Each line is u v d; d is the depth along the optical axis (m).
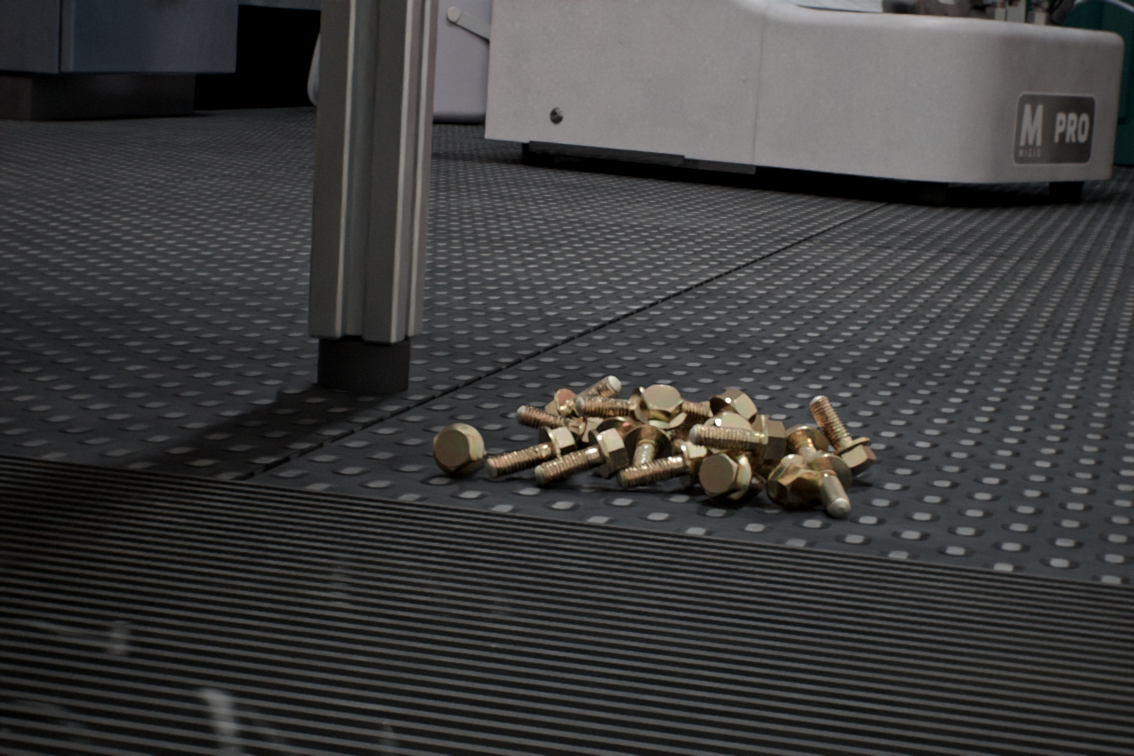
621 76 2.435
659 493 0.741
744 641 0.536
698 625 0.548
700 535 0.648
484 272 1.389
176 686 0.476
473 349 1.048
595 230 1.743
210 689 0.474
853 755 0.455
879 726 0.478
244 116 3.376
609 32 2.440
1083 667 0.531
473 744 0.450
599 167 2.598
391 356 0.908
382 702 0.473
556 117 2.487
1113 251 1.840
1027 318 1.320
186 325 1.070
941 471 0.811
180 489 0.670
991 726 0.480
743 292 1.367
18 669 0.477
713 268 1.501
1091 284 1.552
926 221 2.052
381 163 0.891
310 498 0.668
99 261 1.321
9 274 1.229
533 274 1.395
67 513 0.627
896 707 0.489
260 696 0.471
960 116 2.231
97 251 1.375
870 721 0.479
